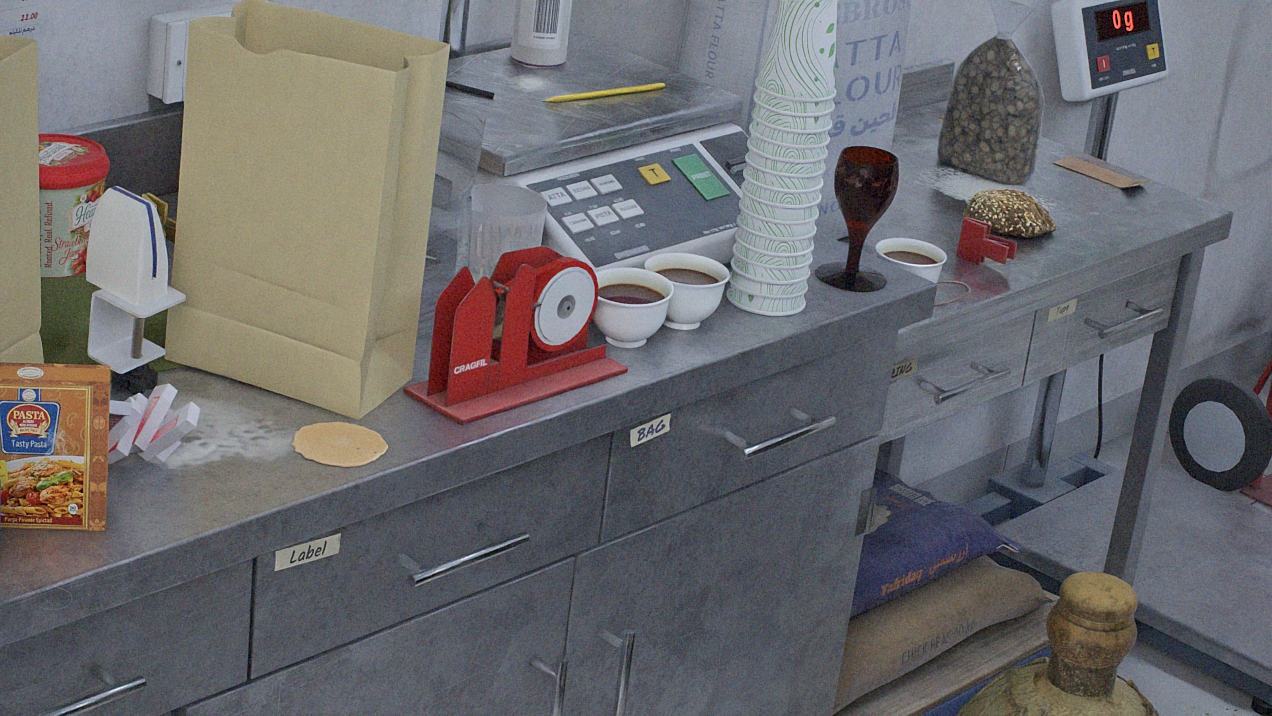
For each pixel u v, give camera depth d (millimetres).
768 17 2991
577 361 2447
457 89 2744
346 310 2277
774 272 2611
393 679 2378
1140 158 4306
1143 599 3865
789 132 2549
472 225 2520
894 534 3475
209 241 2307
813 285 2716
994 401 4232
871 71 3093
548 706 2572
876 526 3489
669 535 2618
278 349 2315
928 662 3525
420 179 2289
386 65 2288
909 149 3554
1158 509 4149
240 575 2179
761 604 2791
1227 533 4098
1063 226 3351
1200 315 4679
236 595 2184
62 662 2059
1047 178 3515
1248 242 4721
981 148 3465
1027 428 4347
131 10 2644
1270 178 4698
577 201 2616
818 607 2879
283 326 2306
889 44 3106
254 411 2297
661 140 2755
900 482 3622
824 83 2542
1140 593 3881
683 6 3294
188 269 2327
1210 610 3856
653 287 2538
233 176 2275
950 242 3248
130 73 2674
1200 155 4461
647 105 2767
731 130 2817
